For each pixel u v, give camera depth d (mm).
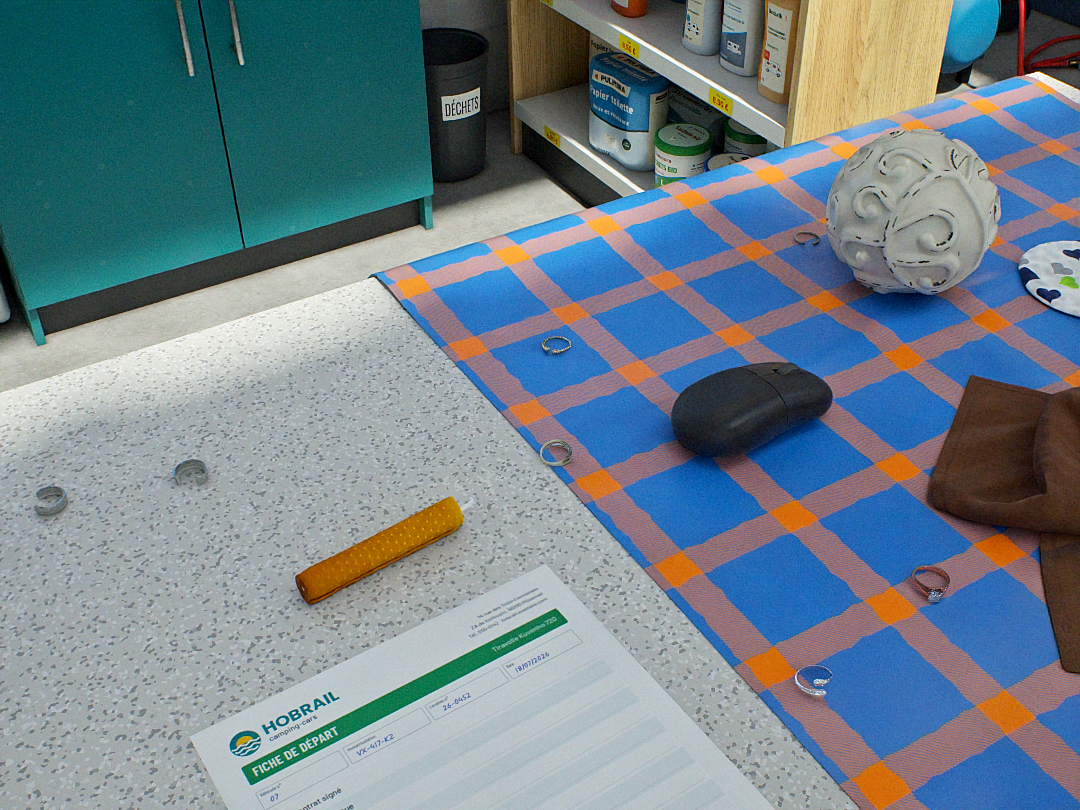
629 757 603
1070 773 594
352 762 604
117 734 619
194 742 614
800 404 771
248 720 624
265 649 661
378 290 931
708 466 770
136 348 2464
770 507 741
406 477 767
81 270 2413
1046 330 879
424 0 3007
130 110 2295
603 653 654
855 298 914
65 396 835
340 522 736
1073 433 740
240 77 2370
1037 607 676
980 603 679
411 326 894
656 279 937
